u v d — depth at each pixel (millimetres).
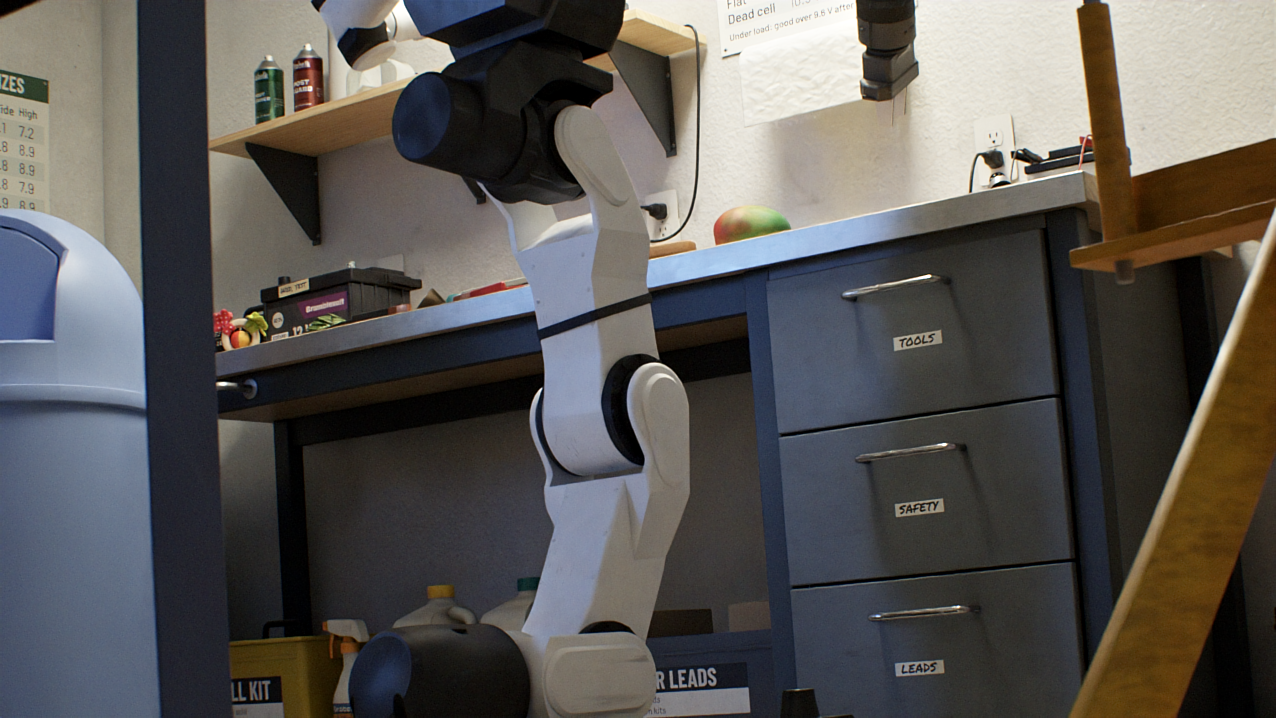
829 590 2769
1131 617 665
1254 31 3086
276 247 4344
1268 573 3016
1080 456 2583
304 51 4136
